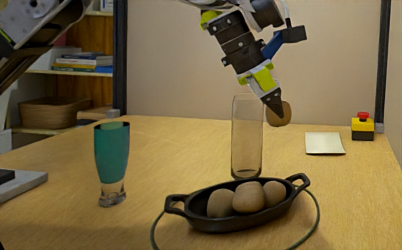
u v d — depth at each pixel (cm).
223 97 101.9
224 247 41.2
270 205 47.6
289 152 77.1
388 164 72.9
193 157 70.3
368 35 101.6
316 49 101.5
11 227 41.3
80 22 186.7
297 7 100.5
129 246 40.2
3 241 37.6
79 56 164.1
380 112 101.0
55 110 163.9
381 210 52.6
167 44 100.3
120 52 97.2
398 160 73.4
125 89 100.2
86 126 87.2
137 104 101.4
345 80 102.4
